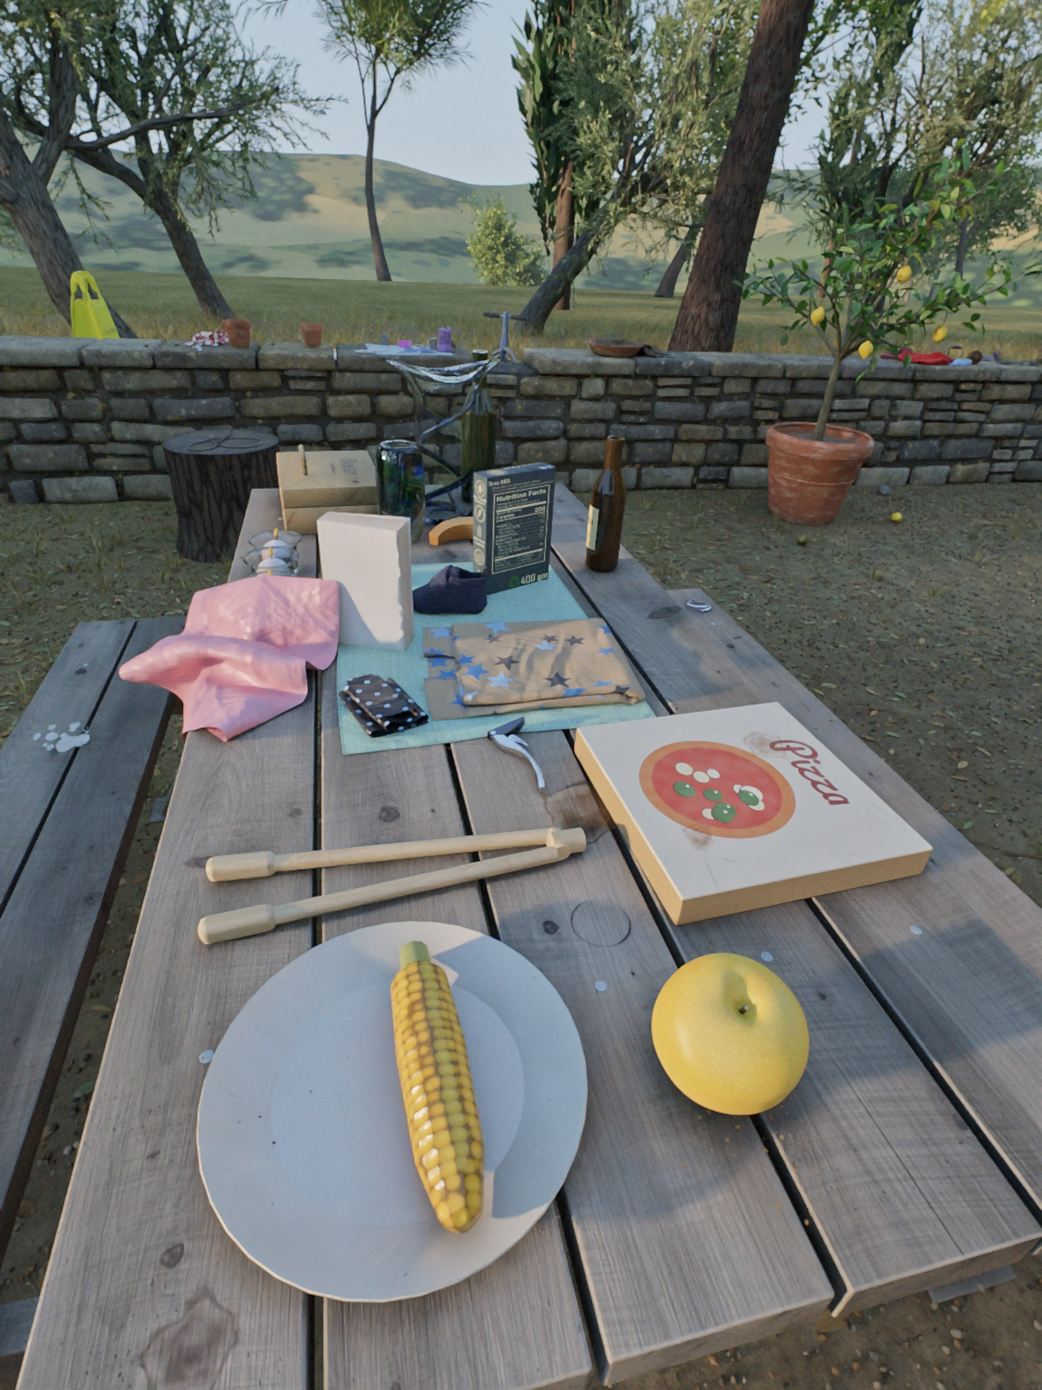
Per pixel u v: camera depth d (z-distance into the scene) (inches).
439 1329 15.14
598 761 29.87
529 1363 14.75
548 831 27.09
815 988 22.66
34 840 43.17
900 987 22.84
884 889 26.38
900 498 177.02
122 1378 14.27
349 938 22.43
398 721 32.67
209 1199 16.20
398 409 149.34
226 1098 18.31
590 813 29.15
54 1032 32.69
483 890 26.55
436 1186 16.04
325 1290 14.92
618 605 46.25
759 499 170.71
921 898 26.09
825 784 29.24
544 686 36.52
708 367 158.97
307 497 52.88
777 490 155.24
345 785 29.90
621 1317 15.45
